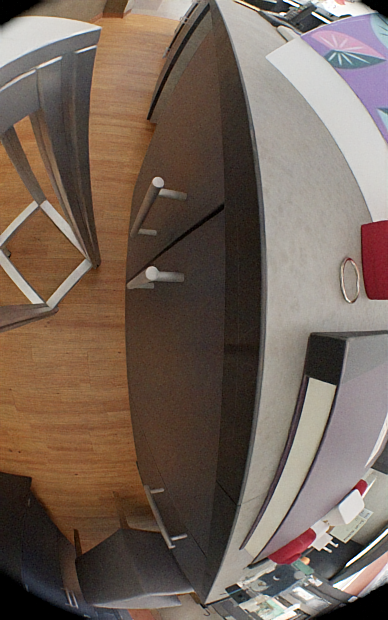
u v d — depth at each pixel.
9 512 0.270
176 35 0.614
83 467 0.741
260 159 0.086
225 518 0.093
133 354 0.538
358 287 0.124
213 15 0.103
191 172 0.174
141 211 0.209
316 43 0.058
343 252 0.117
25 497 0.427
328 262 0.107
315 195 0.104
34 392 0.678
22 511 0.328
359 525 0.124
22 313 0.373
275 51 0.090
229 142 0.103
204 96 0.150
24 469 0.581
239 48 0.087
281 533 0.074
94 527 0.691
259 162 0.085
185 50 0.365
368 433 0.115
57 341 0.741
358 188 0.142
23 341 0.670
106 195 0.818
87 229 0.373
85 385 0.787
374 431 0.126
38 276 0.704
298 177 0.098
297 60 0.088
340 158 0.131
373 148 0.109
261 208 0.084
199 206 0.156
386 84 0.051
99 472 0.775
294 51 0.080
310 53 0.073
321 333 0.092
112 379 0.841
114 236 0.844
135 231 0.273
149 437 0.377
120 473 0.824
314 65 0.083
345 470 0.103
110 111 0.776
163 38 0.834
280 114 0.097
